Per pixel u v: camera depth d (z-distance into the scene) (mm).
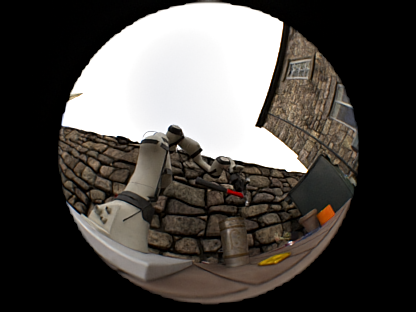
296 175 1483
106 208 132
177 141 664
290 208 796
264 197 869
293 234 286
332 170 347
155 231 449
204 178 959
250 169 1270
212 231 544
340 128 979
